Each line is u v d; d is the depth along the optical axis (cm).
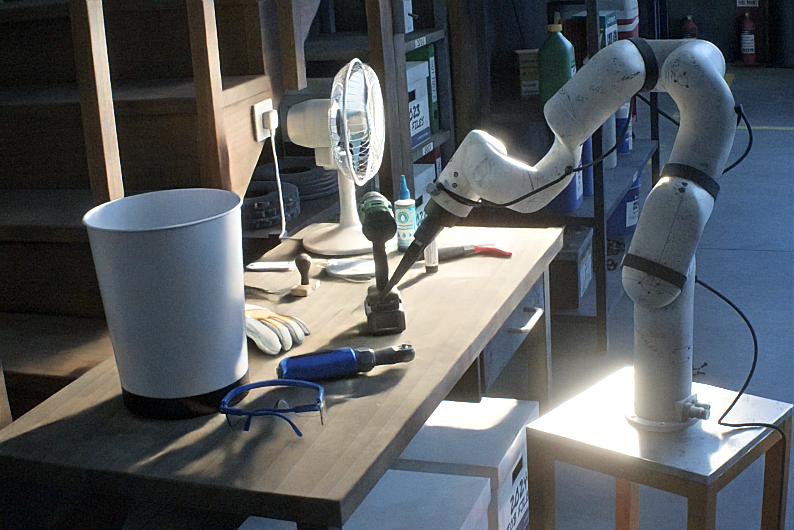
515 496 252.7
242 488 152.9
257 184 318.6
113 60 282.1
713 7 1077.4
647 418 189.7
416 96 387.1
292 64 272.6
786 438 192.6
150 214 187.3
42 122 262.4
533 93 432.7
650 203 172.6
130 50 279.6
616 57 175.7
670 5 1090.9
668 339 184.4
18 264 242.7
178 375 173.0
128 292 169.2
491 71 442.4
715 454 178.1
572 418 195.4
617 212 508.0
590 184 435.3
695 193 170.6
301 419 172.9
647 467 179.1
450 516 218.2
